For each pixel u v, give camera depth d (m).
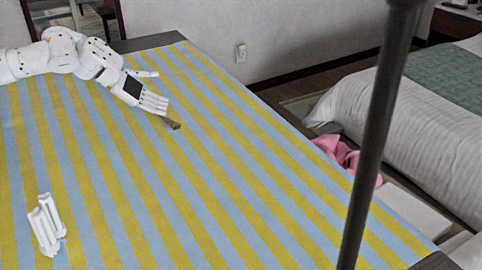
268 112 1.313
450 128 1.553
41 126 1.283
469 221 1.520
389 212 0.937
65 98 1.430
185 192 1.017
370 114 0.296
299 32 3.056
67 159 1.135
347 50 3.432
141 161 1.124
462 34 2.937
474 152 1.457
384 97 0.281
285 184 1.034
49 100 1.421
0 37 2.047
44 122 1.302
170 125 1.245
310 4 2.978
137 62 1.676
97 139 1.215
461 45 2.191
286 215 0.945
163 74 1.578
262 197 0.996
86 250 0.869
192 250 0.865
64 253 0.864
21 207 0.983
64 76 1.576
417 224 1.304
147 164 1.113
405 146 1.696
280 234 0.898
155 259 0.847
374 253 0.850
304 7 2.962
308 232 0.901
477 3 3.050
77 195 1.014
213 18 2.620
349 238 0.367
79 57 1.062
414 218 1.326
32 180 1.063
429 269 0.816
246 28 2.790
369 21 3.395
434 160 1.588
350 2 3.175
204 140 1.203
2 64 0.975
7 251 0.872
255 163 1.108
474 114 1.626
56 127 1.276
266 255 0.847
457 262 1.130
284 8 2.874
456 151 1.507
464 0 2.971
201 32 2.625
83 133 1.244
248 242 0.877
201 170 1.082
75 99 1.421
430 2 3.564
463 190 1.510
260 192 1.012
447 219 1.319
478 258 1.140
